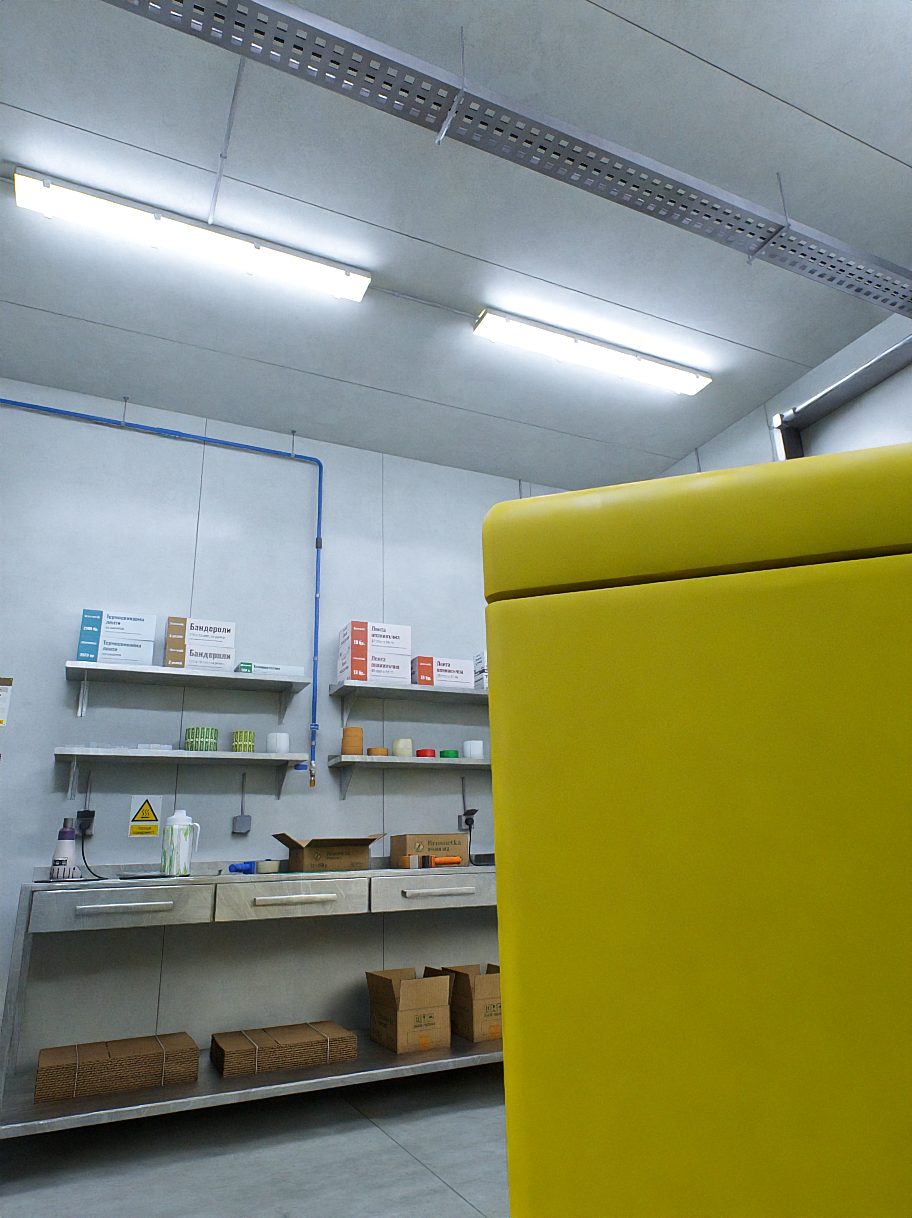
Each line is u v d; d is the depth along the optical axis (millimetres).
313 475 4289
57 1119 2382
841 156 2690
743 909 672
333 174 2693
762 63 2363
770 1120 620
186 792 3517
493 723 790
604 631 784
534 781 754
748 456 4213
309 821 3712
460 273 3166
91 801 3344
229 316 3368
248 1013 3355
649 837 711
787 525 769
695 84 2421
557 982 692
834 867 664
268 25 1990
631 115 2515
